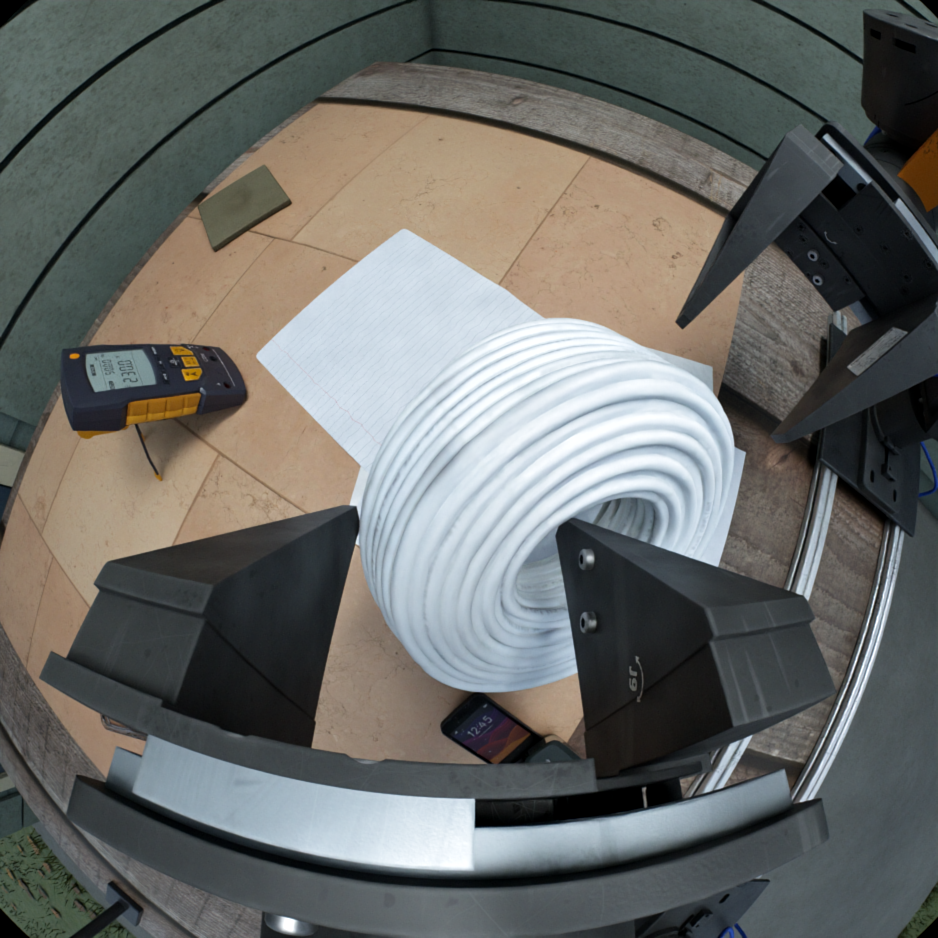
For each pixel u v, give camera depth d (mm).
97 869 186
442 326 338
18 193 206
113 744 244
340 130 436
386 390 324
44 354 372
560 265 357
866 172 80
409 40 603
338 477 310
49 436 330
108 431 219
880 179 77
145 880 195
